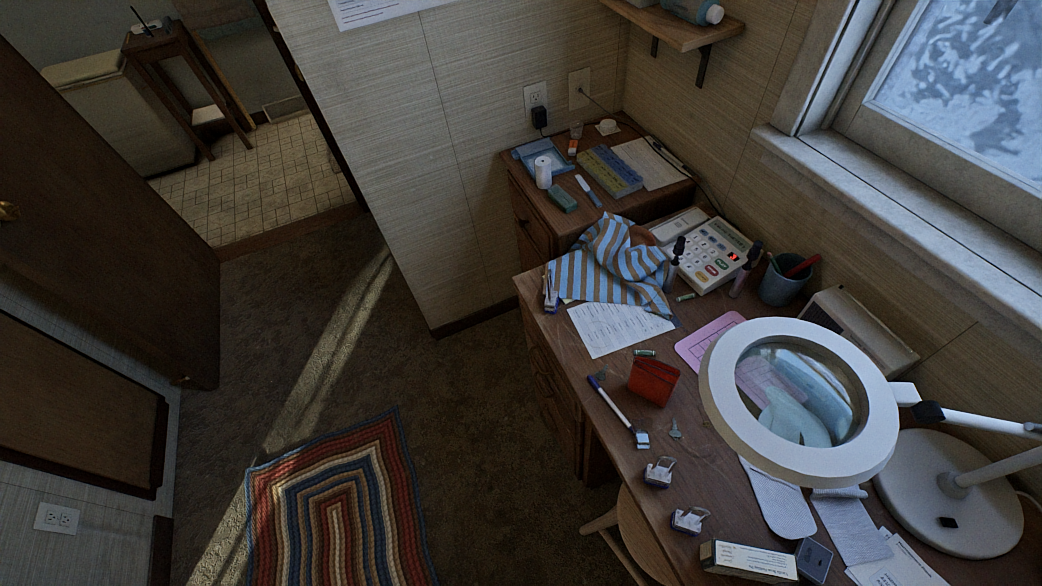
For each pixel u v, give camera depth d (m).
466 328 1.868
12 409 1.123
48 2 2.273
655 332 0.929
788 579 0.583
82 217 1.422
